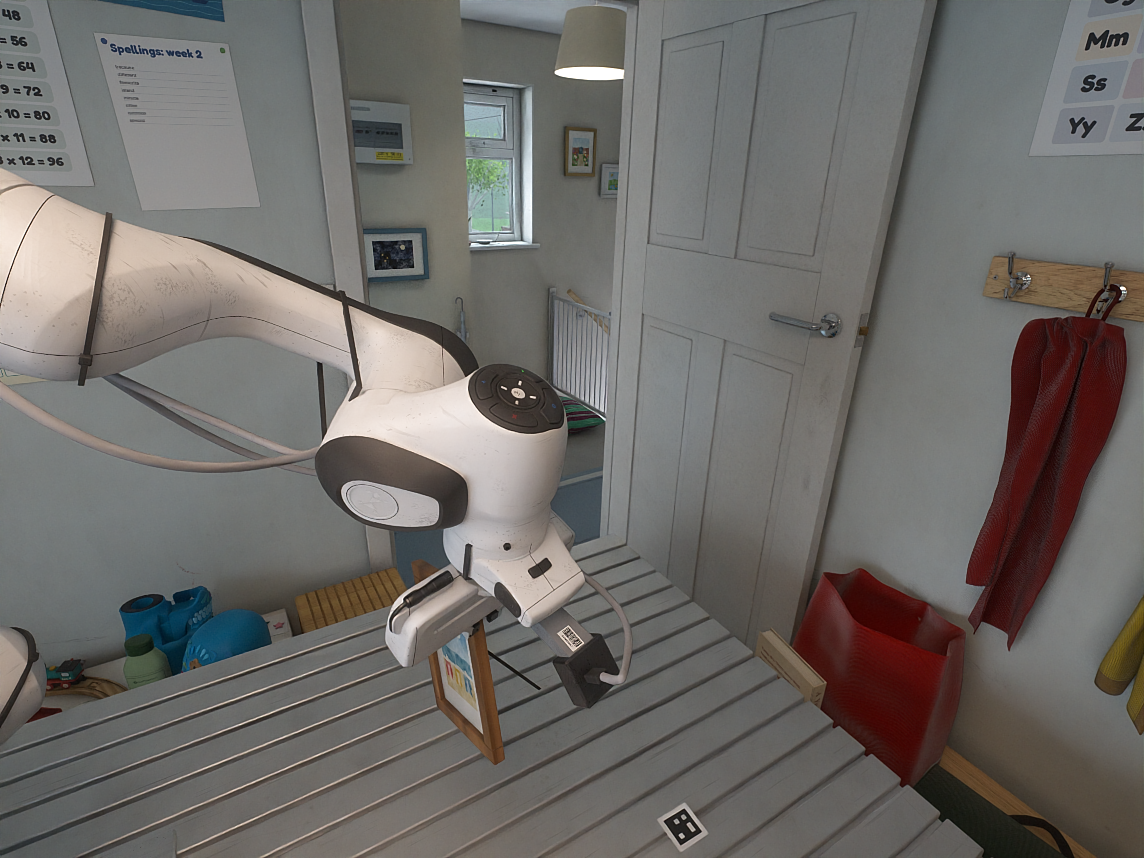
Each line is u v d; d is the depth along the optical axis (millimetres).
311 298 464
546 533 509
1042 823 1089
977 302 1100
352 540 1656
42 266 333
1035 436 987
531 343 4379
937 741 1149
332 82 1258
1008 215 1034
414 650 516
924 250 1162
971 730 1255
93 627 1383
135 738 828
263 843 699
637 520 2011
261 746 816
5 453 1190
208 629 1218
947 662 1058
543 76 3766
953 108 1076
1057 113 952
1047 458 1022
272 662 955
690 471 1726
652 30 1538
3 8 991
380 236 2540
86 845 691
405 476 406
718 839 718
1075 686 1077
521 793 764
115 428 1274
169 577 1434
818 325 1225
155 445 1324
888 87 1070
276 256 1325
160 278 380
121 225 380
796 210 1279
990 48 1013
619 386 1952
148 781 764
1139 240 898
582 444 3717
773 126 1290
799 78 1218
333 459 410
